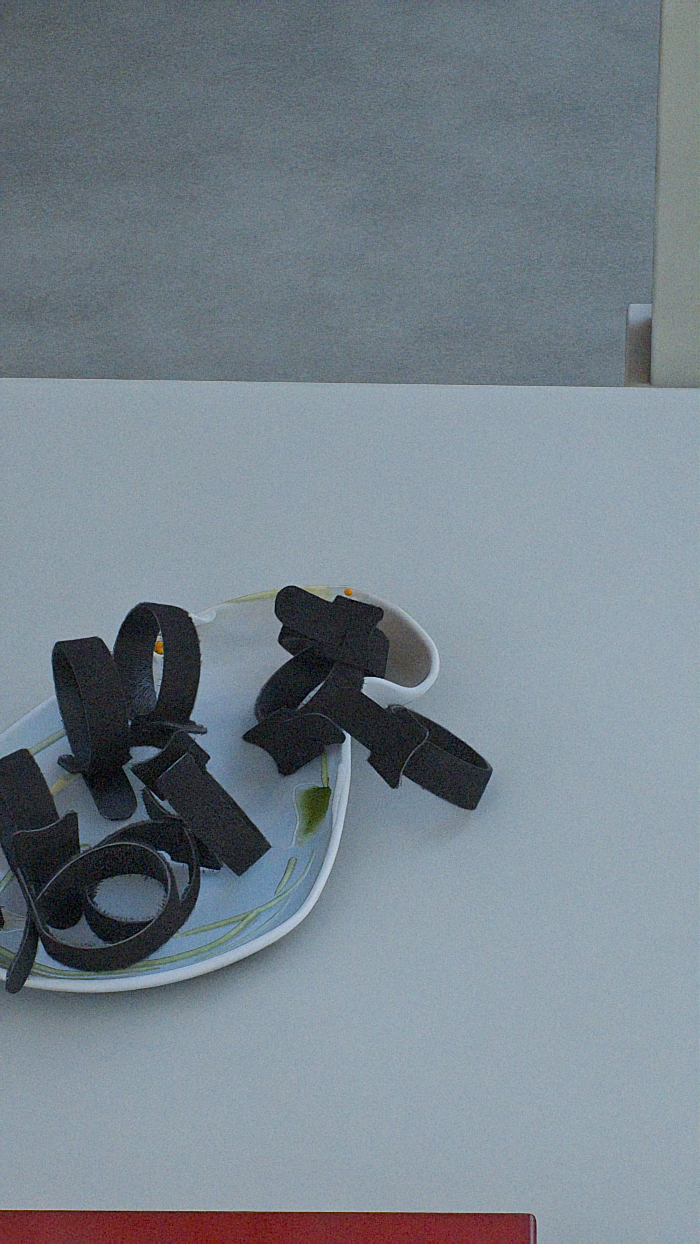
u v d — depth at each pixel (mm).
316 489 986
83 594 944
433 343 2410
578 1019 780
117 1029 785
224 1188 738
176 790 808
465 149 2676
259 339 2428
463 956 801
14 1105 765
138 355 2417
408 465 995
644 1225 722
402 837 842
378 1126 752
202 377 2385
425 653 878
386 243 2546
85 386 1045
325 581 943
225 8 2940
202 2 2954
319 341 2421
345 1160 744
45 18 2941
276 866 826
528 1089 760
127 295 2496
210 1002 792
